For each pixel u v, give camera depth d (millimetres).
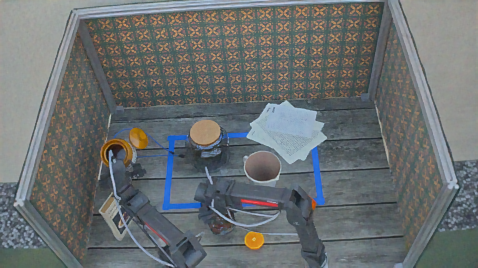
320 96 2263
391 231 1845
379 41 1959
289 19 1911
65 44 1735
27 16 1994
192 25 1934
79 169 1871
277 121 2206
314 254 1646
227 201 1554
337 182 1996
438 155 1341
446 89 2393
